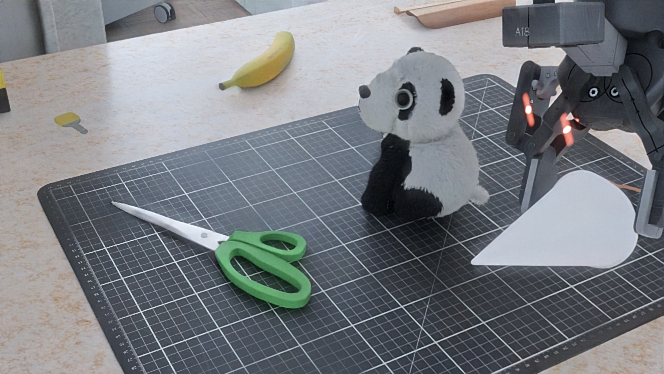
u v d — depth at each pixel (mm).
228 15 3330
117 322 705
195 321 708
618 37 505
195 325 704
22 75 1091
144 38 1196
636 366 680
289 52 1117
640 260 791
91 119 998
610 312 729
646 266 783
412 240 809
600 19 476
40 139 957
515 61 1160
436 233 819
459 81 773
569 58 549
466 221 837
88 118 1000
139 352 676
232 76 1059
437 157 787
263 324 707
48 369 663
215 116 1011
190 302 728
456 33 1236
